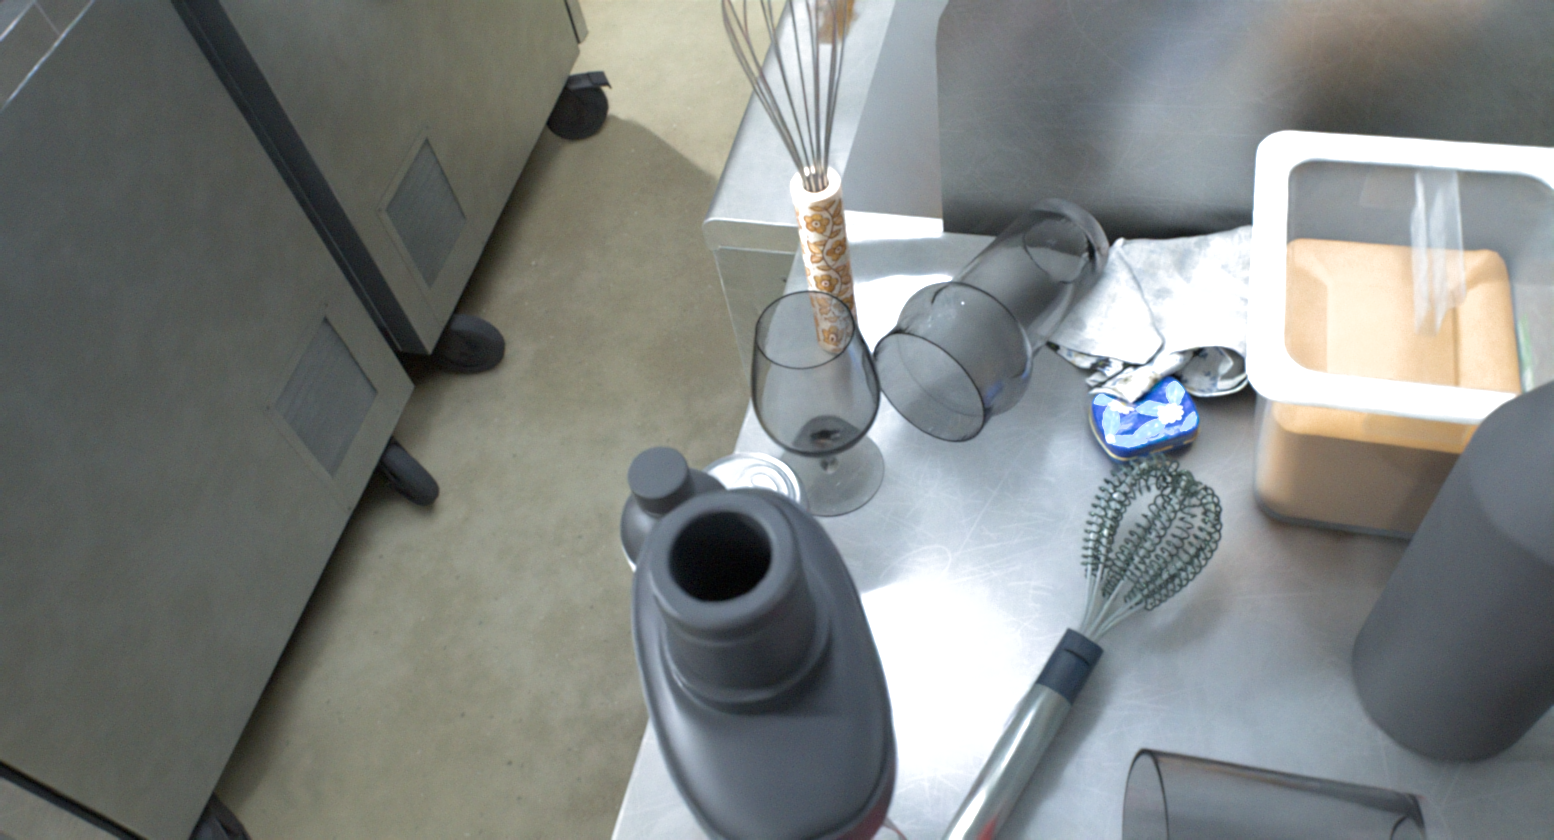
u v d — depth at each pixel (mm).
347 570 1845
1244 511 695
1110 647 659
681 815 636
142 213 1278
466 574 1815
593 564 1799
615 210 2210
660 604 318
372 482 1932
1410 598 546
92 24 1189
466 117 1872
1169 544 686
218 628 1472
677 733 353
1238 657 647
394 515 1891
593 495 1867
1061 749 631
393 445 1814
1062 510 710
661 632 369
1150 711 637
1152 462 656
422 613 1787
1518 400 475
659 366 1994
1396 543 673
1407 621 553
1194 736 627
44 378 1186
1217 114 733
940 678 661
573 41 2191
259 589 1537
